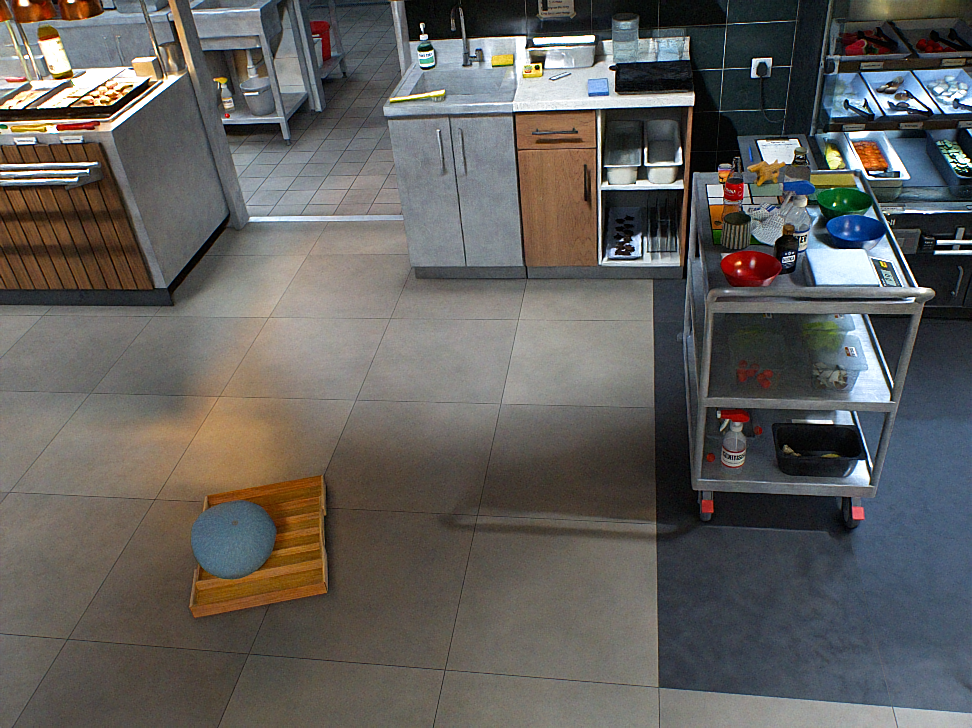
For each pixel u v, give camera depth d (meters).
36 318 4.259
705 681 2.342
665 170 3.664
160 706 2.431
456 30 4.020
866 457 2.570
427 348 3.745
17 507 3.156
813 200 2.694
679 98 3.439
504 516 2.902
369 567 2.775
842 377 2.479
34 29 5.602
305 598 2.696
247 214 4.935
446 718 2.323
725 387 2.534
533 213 3.865
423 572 2.738
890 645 2.380
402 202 3.931
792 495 2.862
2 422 3.587
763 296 2.172
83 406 3.627
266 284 4.328
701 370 2.435
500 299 4.015
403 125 3.705
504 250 4.003
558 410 3.326
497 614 2.582
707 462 2.755
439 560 2.772
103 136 3.733
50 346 4.036
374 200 5.014
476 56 3.974
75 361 3.913
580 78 3.716
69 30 5.570
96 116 3.840
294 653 2.535
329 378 3.630
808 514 2.789
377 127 5.969
